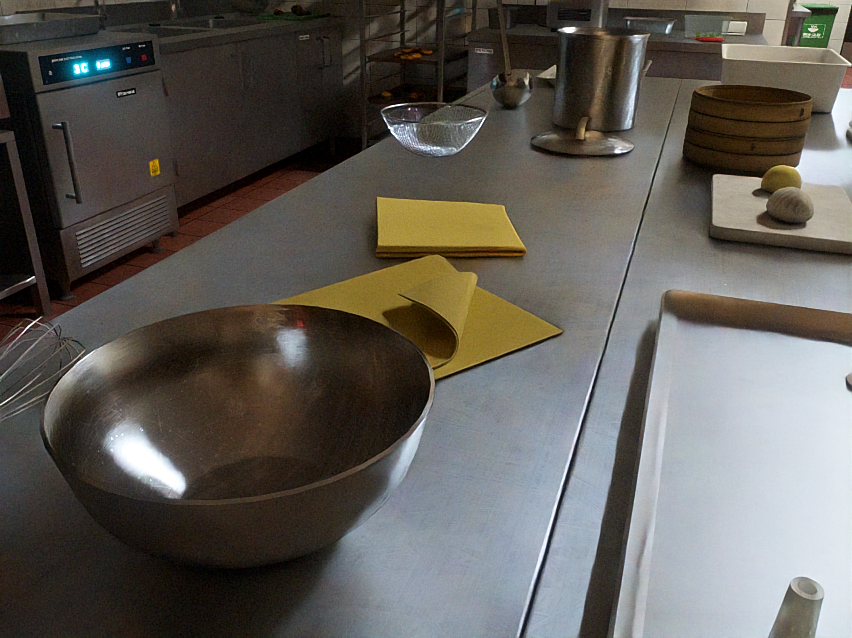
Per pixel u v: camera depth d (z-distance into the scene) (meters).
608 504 0.534
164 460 0.542
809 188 1.216
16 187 2.512
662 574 0.472
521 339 0.756
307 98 4.393
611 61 1.601
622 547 0.462
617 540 0.502
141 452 0.533
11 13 3.250
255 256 0.958
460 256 0.965
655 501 0.535
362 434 0.561
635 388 0.679
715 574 0.473
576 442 0.606
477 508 0.528
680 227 1.086
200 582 0.463
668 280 0.907
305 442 0.578
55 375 0.684
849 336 0.770
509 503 0.534
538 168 1.376
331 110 4.710
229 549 0.401
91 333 0.760
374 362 0.570
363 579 0.467
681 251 0.998
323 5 4.666
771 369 0.711
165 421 0.559
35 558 0.479
